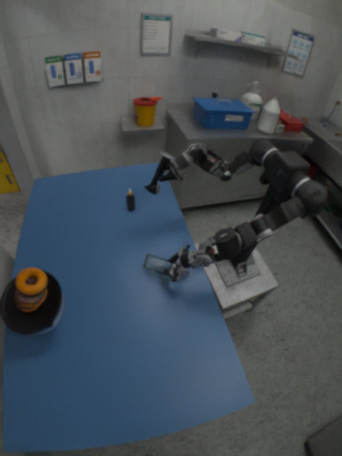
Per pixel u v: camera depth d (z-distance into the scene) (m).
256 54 1.626
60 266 0.855
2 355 0.766
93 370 0.592
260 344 1.341
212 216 2.208
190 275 0.876
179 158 0.879
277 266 1.819
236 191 2.052
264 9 1.321
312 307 1.532
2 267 0.992
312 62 1.740
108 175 1.301
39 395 0.504
